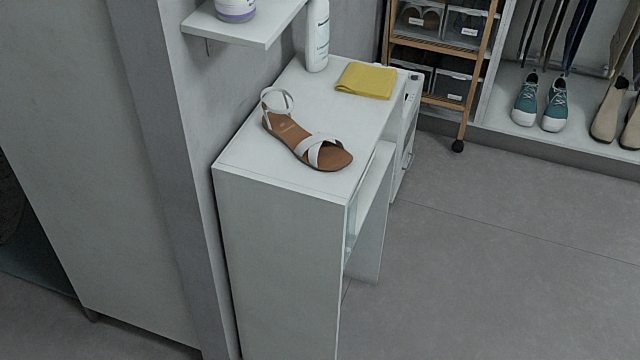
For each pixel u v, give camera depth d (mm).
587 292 2088
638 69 2321
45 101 1209
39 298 2042
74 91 1151
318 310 1422
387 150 1580
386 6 2472
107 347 1909
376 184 1485
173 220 1300
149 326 1817
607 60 2782
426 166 2552
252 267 1400
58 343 1918
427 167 2548
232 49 1176
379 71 1432
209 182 1240
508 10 2194
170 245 1425
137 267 1572
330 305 1386
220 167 1192
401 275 2129
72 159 1323
